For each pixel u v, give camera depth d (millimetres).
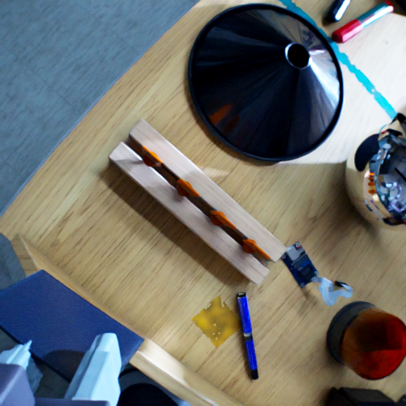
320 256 503
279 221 490
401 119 385
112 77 1268
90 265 445
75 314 256
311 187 498
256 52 408
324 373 512
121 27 1267
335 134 503
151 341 458
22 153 1216
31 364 206
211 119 460
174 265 465
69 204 439
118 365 220
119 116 447
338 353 481
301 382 505
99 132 443
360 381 525
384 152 395
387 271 526
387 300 528
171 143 460
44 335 223
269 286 490
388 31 519
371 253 520
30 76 1211
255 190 483
